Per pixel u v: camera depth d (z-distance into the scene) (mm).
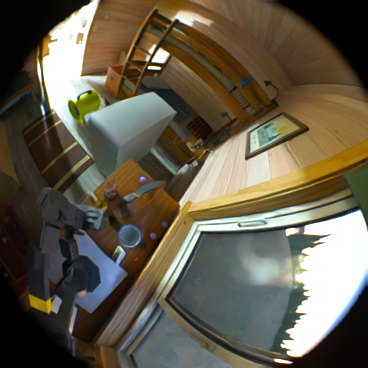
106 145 665
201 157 1422
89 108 1017
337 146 144
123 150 724
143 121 778
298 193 238
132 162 663
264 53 757
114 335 168
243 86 721
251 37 623
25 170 478
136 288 361
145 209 634
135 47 737
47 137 732
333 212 137
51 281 170
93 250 382
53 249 86
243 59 1019
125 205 494
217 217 535
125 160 954
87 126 1172
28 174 514
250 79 641
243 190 422
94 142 724
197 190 838
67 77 861
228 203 438
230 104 1002
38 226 75
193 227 634
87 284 253
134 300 328
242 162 626
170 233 560
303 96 482
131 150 892
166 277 443
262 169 436
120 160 825
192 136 1451
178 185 1441
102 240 438
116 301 342
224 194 507
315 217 184
